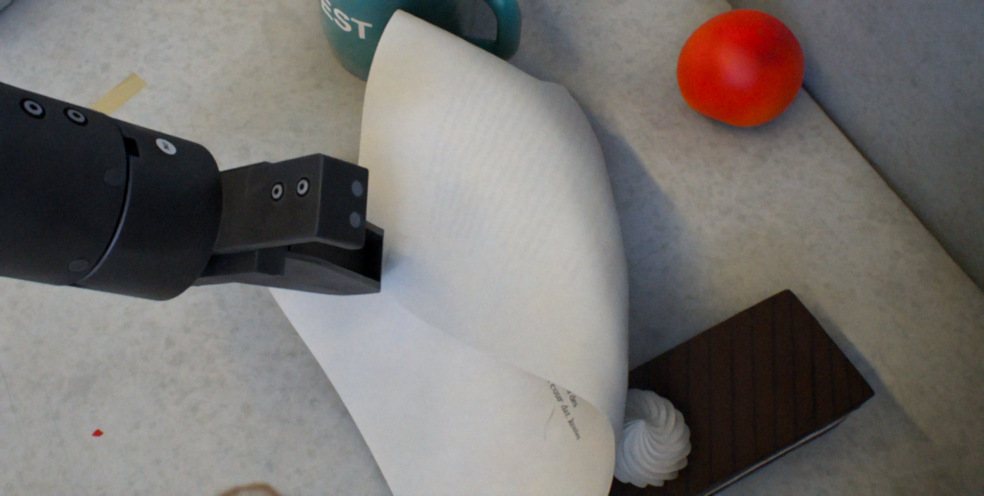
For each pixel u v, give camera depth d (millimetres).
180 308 477
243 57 548
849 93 500
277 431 445
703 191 493
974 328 451
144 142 328
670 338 457
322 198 307
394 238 437
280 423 447
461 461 414
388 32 437
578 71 532
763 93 475
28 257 302
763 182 493
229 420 449
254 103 533
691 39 495
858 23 474
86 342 471
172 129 527
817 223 481
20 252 299
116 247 316
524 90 425
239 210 332
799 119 510
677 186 495
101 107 536
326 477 434
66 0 575
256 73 543
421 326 425
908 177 486
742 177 495
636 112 517
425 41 434
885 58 467
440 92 424
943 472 421
